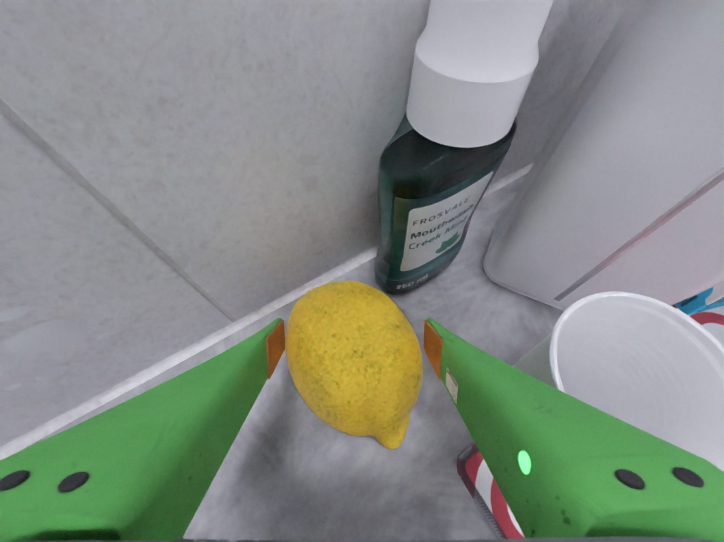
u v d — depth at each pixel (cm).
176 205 12.8
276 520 17.1
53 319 13.8
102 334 16.1
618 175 13.2
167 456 6.6
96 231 11.8
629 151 12.3
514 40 9.2
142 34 8.3
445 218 16.6
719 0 8.2
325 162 15.4
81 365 17.1
